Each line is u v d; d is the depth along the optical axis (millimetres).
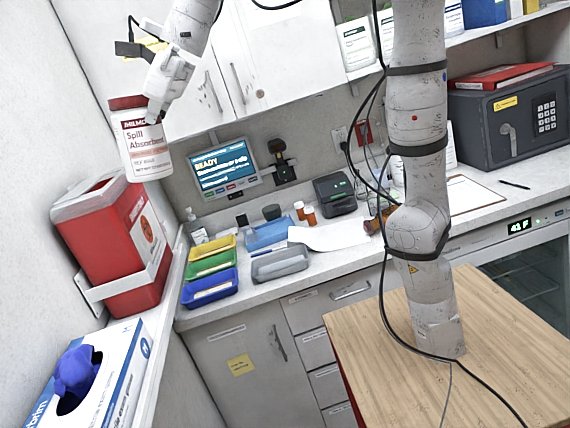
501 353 752
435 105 577
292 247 1363
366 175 1791
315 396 1447
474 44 1681
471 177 1520
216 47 1238
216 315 1226
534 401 650
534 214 1299
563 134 1505
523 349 745
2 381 519
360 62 1421
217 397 1359
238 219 1698
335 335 935
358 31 1394
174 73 608
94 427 473
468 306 890
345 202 1521
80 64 1208
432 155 627
